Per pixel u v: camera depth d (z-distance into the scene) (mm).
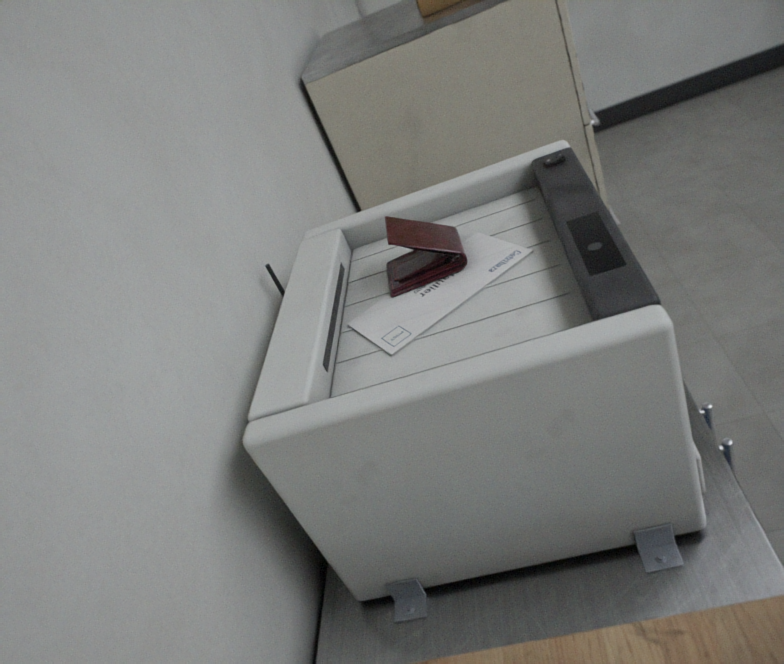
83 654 467
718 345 1748
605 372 569
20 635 424
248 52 1218
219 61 1062
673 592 663
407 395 594
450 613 737
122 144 712
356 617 779
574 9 2803
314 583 844
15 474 457
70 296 563
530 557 725
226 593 654
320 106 1510
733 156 2474
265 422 639
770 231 2042
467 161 1581
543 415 600
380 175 1605
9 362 480
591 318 641
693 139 2696
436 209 942
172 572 585
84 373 552
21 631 426
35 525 460
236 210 953
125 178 698
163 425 636
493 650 551
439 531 701
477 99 1494
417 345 716
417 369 682
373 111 1514
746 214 2158
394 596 769
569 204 754
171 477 624
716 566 667
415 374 611
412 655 715
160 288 701
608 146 2942
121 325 619
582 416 600
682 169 2540
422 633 731
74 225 596
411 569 742
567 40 1419
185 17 981
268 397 672
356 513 686
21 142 561
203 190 869
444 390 586
